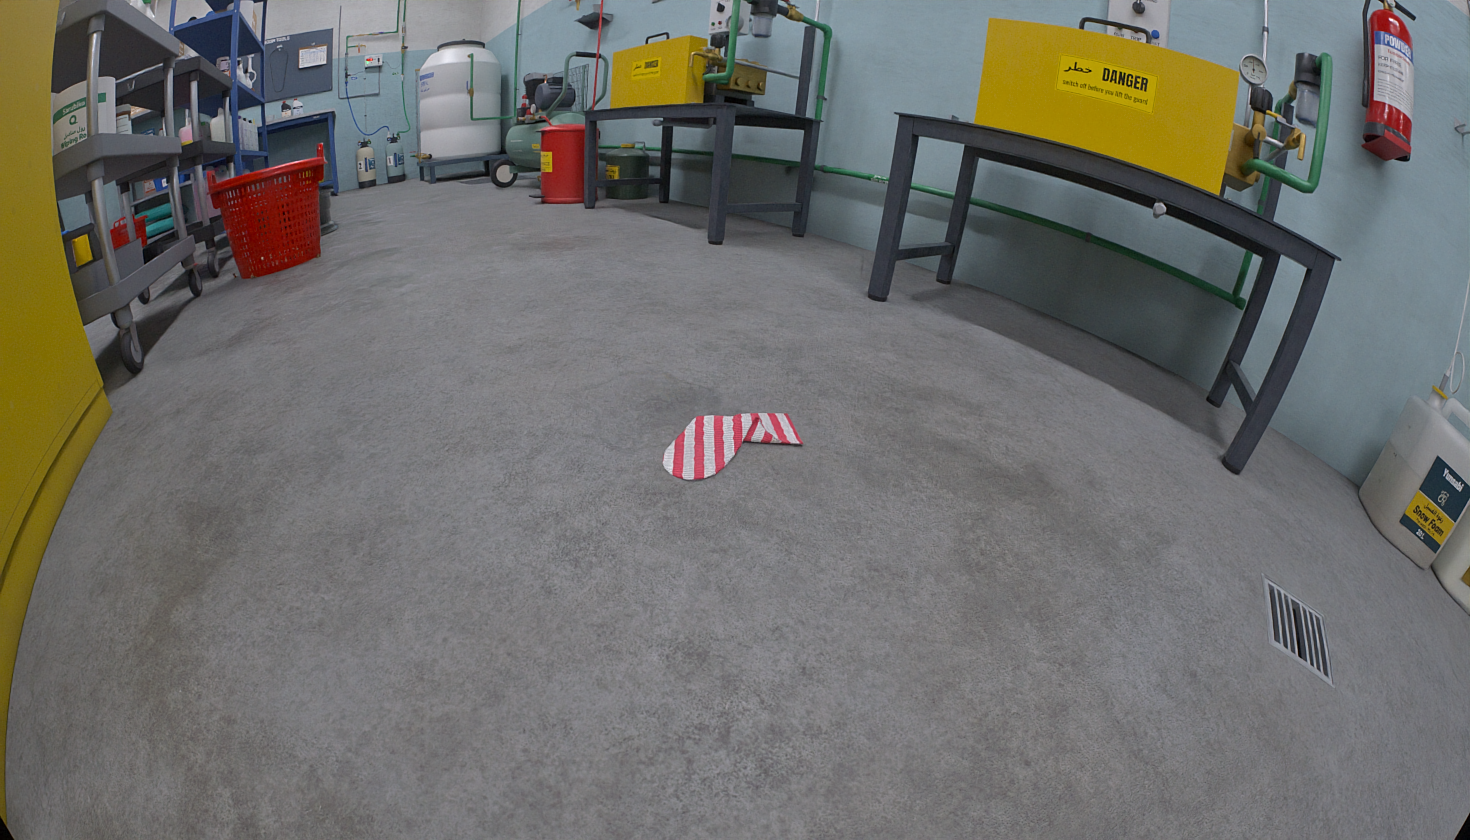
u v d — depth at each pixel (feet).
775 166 6.057
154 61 1.456
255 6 6.549
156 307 2.826
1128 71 1.771
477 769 0.722
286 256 3.704
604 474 1.595
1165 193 1.848
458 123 10.865
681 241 4.836
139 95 1.858
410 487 1.405
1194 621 1.079
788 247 5.035
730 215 6.695
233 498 1.156
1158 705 0.850
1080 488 1.726
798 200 5.450
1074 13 2.758
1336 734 0.480
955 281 4.666
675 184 7.680
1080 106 2.095
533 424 1.802
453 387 1.981
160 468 1.139
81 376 0.991
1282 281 2.237
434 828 0.585
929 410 2.186
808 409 2.091
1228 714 0.750
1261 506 1.627
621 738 0.849
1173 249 2.988
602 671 0.984
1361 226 1.428
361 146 11.631
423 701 0.820
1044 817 0.666
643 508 1.475
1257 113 1.339
